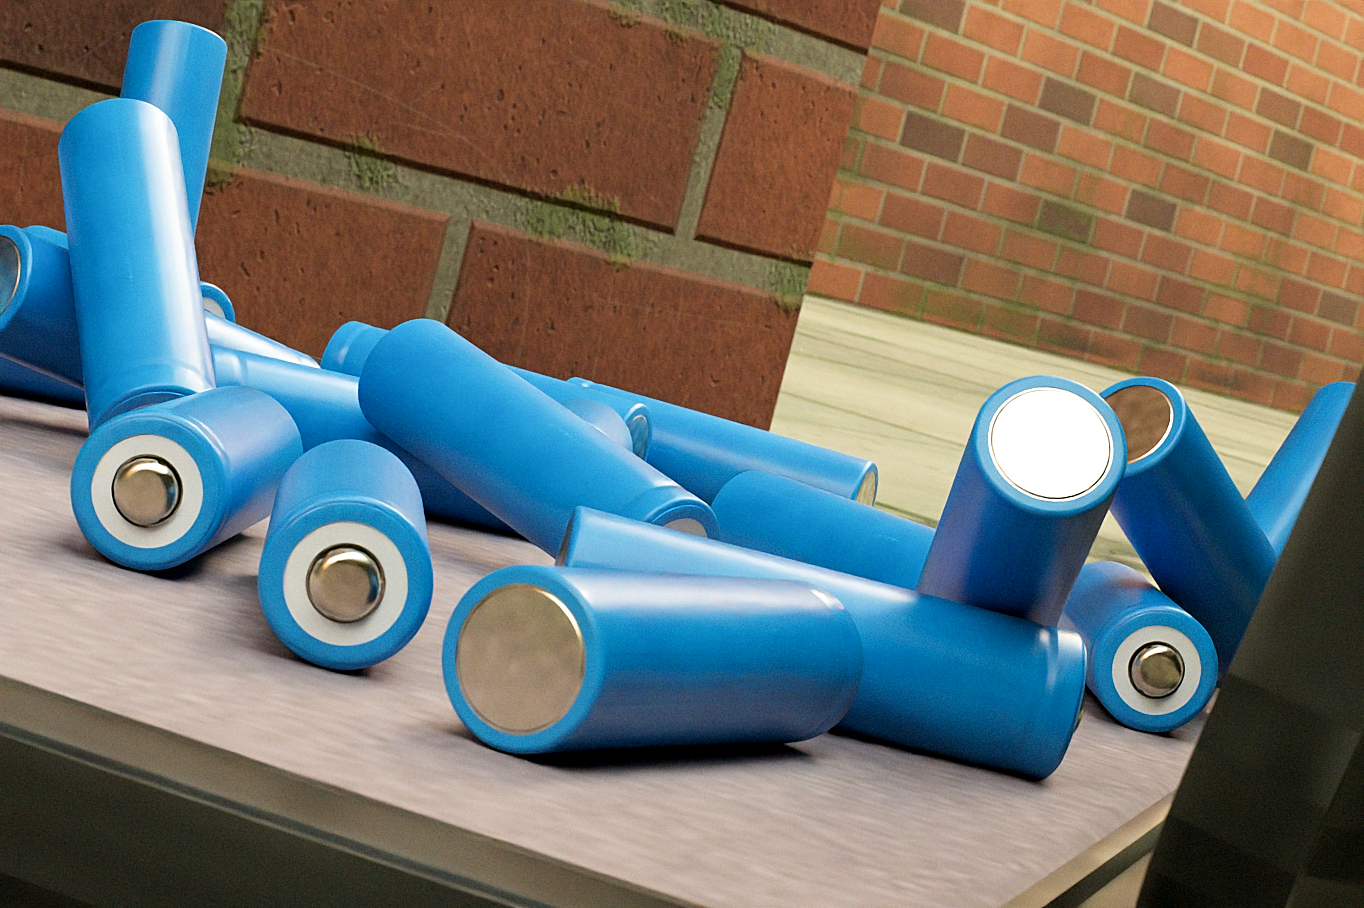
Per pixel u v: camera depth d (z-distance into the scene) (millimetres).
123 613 273
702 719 269
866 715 308
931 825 273
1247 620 402
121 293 363
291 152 953
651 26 1069
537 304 1058
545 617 253
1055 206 6726
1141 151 6949
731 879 229
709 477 499
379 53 972
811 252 1171
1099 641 375
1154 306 7154
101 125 383
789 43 1130
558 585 253
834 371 2643
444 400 375
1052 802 303
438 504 398
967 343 5581
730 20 1101
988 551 307
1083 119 6731
